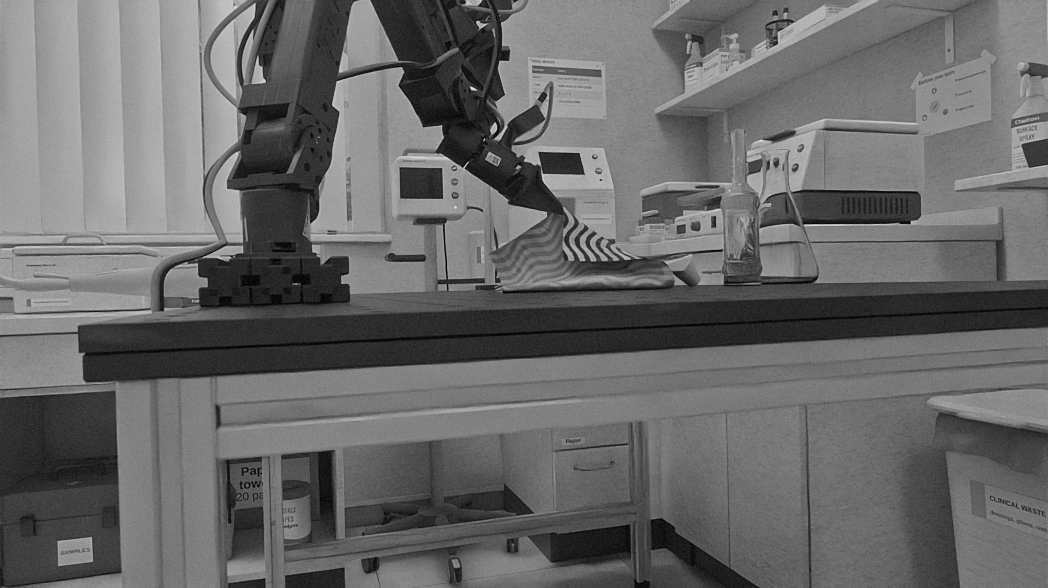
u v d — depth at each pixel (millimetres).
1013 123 1471
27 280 1674
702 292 658
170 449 329
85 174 2201
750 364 414
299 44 707
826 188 1509
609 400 386
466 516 2143
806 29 1883
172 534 330
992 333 470
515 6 2561
